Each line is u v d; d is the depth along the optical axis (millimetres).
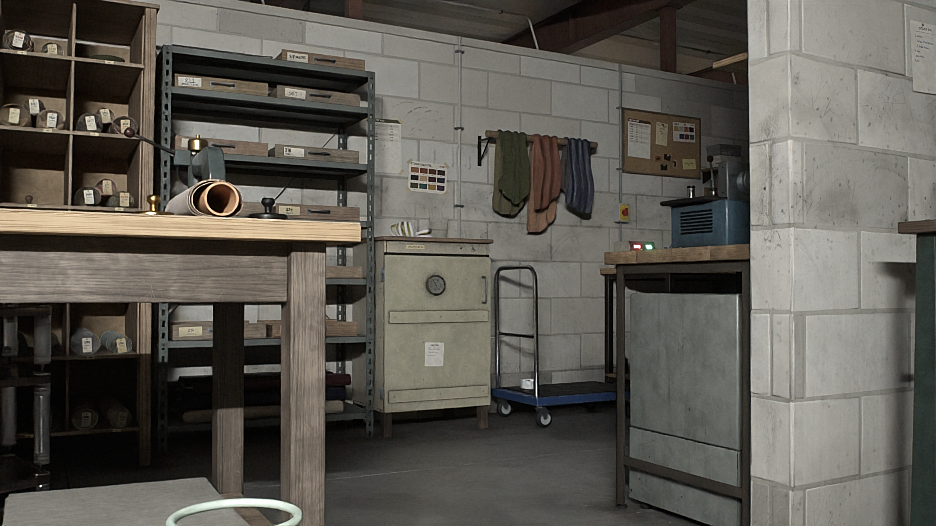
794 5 2098
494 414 4730
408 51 4586
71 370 3725
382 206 4493
